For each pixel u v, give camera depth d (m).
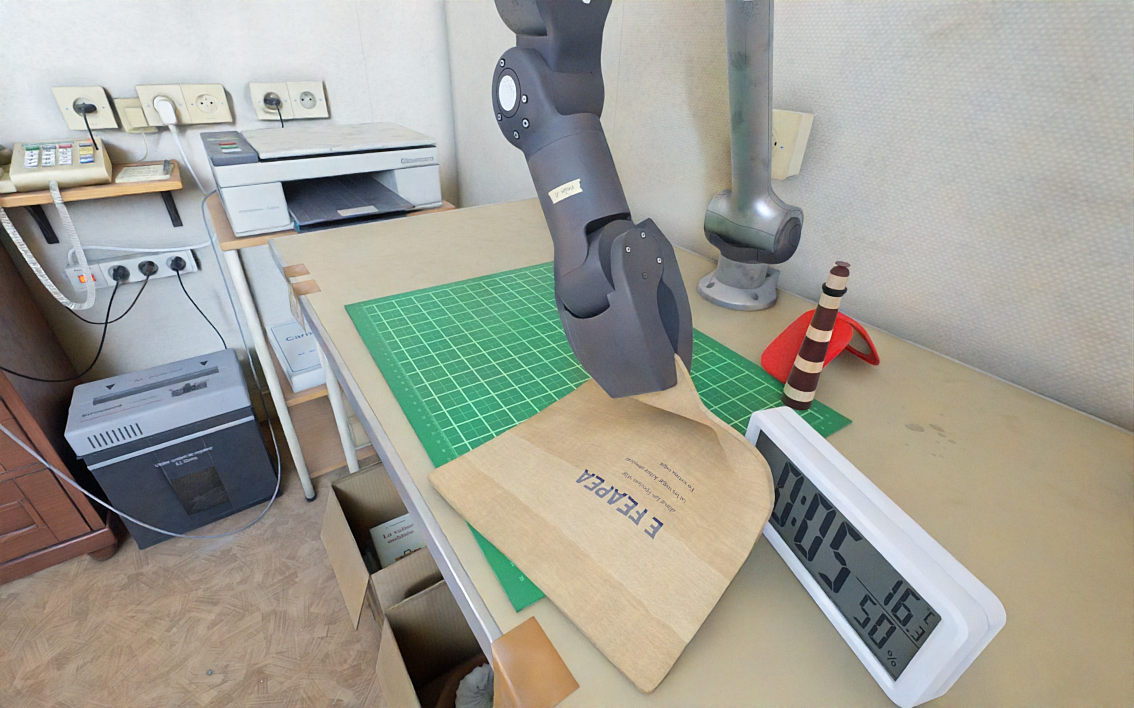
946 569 0.250
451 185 1.635
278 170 0.965
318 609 1.089
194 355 1.428
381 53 1.359
